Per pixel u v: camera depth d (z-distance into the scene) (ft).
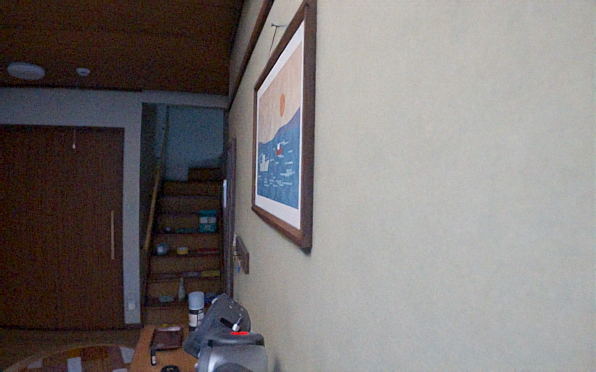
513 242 0.507
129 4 4.785
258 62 3.136
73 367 7.396
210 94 10.533
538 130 0.467
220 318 1.737
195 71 8.205
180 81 9.101
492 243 0.549
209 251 12.406
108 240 9.726
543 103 0.458
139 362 3.415
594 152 0.383
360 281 1.026
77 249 9.461
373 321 0.939
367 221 0.991
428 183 0.723
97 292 9.619
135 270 9.906
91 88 9.457
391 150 0.871
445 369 0.639
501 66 0.532
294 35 1.768
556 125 0.438
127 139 9.833
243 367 0.938
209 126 17.082
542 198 0.459
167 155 16.501
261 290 2.732
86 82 9.023
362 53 1.042
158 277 11.189
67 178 9.380
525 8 0.478
